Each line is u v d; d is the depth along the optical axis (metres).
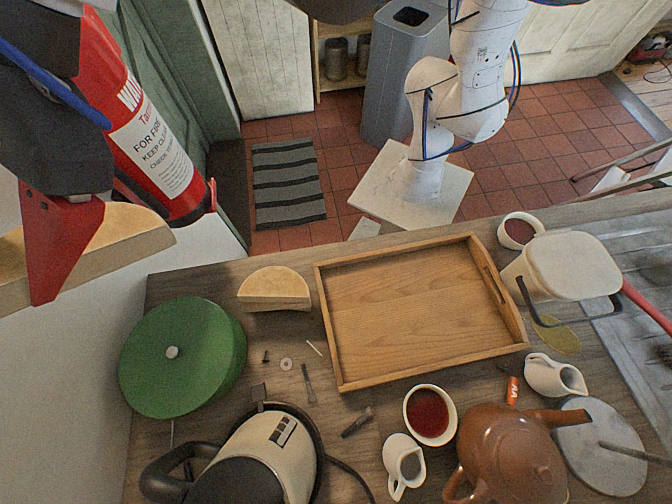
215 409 0.502
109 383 0.466
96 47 0.325
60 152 0.129
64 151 0.130
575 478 0.452
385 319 0.556
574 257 0.465
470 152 1.917
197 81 1.583
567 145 1.928
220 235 1.173
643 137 1.945
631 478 0.442
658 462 0.378
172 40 1.382
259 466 0.290
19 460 0.322
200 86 1.612
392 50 1.366
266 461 0.301
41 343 0.367
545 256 0.467
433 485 0.451
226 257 1.208
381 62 1.451
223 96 1.691
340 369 0.518
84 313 0.440
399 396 0.505
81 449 0.398
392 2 1.380
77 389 0.407
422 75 0.607
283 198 1.772
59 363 0.386
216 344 0.466
